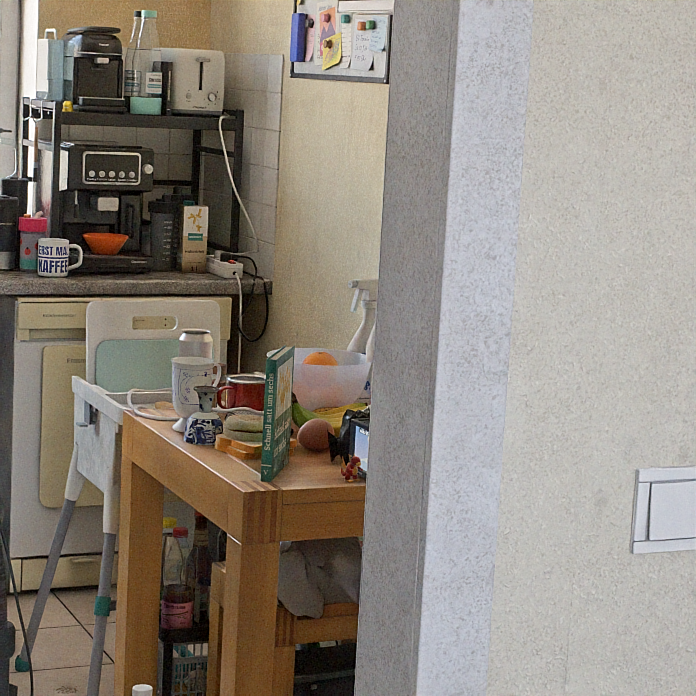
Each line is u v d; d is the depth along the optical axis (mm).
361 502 2984
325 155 4500
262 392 3501
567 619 1636
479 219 1521
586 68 1549
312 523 2952
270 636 2953
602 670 1662
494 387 1554
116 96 4904
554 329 1579
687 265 1626
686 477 1655
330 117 4467
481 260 1528
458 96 1493
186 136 5316
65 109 4789
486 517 1573
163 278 4779
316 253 4562
